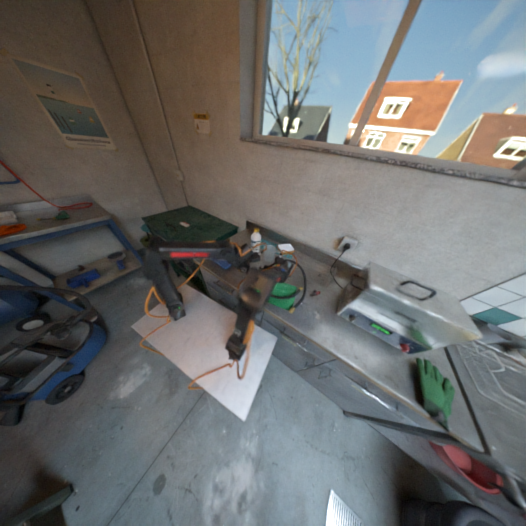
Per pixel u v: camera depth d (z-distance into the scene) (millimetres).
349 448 876
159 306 676
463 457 756
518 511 639
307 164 719
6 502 610
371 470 817
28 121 918
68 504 629
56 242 1274
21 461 693
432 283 693
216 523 644
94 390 933
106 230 1546
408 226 626
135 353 1128
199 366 516
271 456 820
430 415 427
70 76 965
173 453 784
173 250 396
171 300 533
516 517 354
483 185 449
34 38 813
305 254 1040
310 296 750
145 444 794
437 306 444
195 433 852
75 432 789
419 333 475
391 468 829
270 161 817
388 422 688
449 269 624
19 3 740
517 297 539
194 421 891
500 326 621
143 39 815
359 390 643
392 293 465
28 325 1092
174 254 407
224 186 1140
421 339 483
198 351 553
